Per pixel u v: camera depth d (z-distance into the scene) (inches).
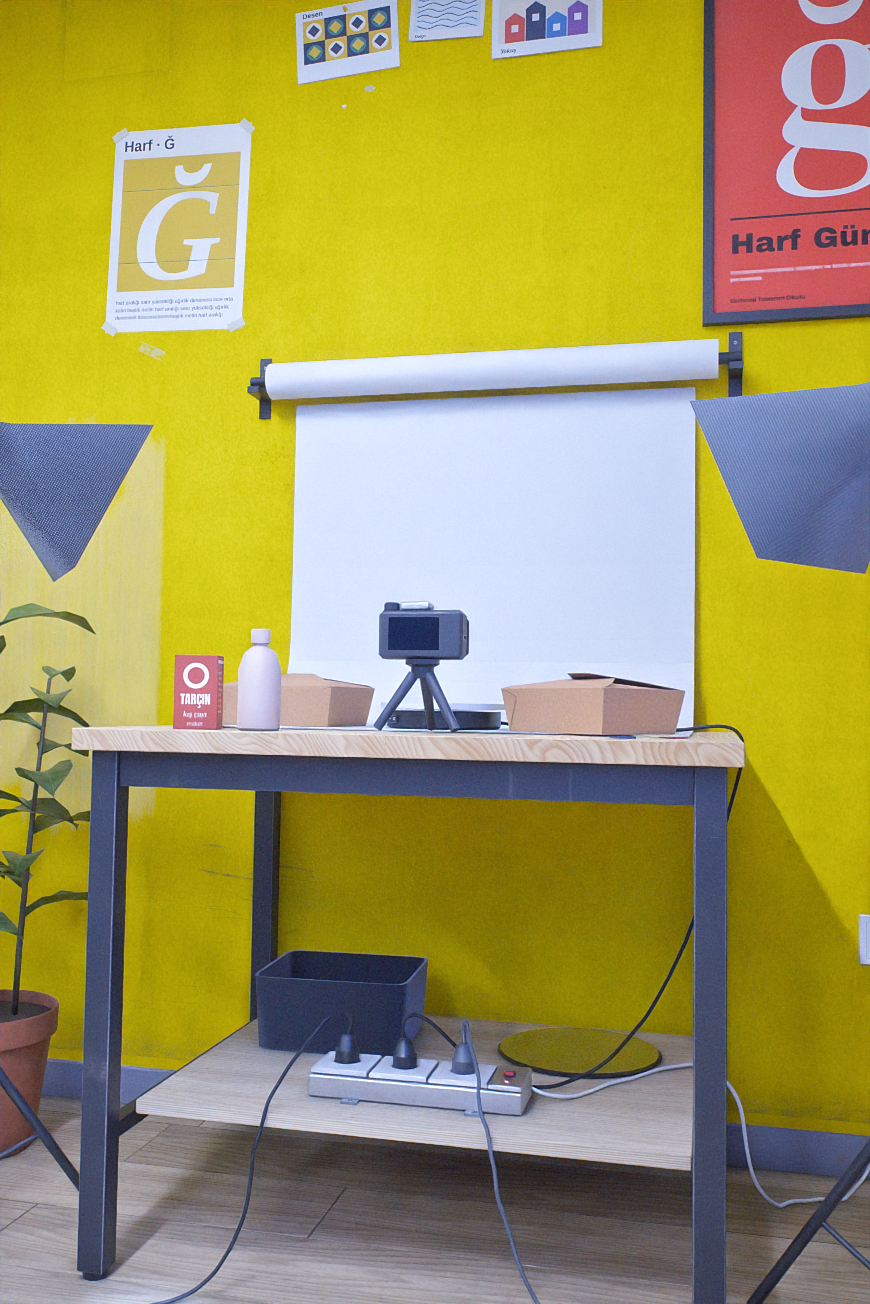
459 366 85.24
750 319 83.09
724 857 56.72
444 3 90.44
